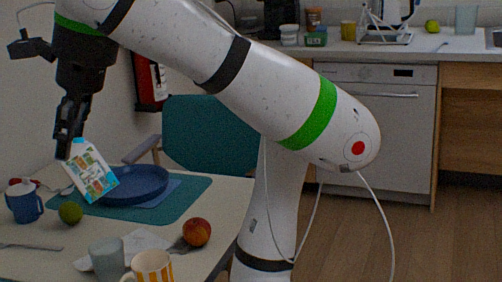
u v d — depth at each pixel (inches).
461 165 118.16
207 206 59.17
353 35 111.60
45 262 51.19
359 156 32.42
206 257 50.12
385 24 105.12
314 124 30.73
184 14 27.26
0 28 65.49
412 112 104.52
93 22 26.50
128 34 26.77
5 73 66.71
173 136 84.88
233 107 30.42
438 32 113.26
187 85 111.54
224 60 28.41
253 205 42.28
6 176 68.07
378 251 99.49
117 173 66.94
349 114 31.71
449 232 103.68
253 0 132.81
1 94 66.37
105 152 87.01
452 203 113.72
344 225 108.61
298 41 114.54
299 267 96.61
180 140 84.83
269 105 29.74
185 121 84.02
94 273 48.99
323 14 127.13
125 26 26.42
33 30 70.53
